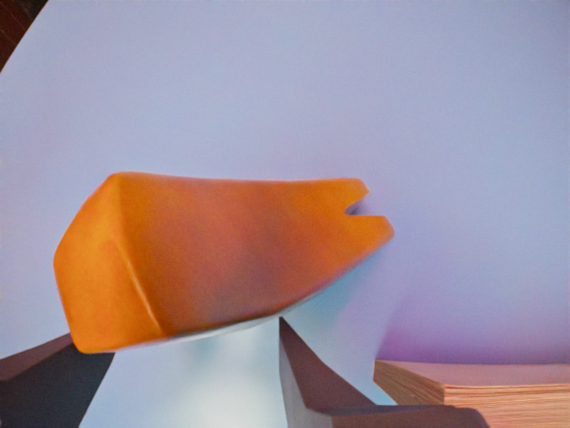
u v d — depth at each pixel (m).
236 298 0.093
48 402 0.076
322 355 0.199
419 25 0.284
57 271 0.086
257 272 0.108
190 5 0.305
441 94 0.257
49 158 0.253
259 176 0.238
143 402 0.192
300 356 0.088
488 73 0.264
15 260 0.226
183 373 0.198
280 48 0.277
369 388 0.191
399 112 0.252
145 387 0.196
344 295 0.210
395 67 0.267
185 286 0.080
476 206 0.225
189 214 0.098
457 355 0.194
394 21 0.286
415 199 0.228
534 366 0.156
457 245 0.217
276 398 0.192
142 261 0.074
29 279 0.220
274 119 0.253
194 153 0.247
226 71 0.271
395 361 0.187
